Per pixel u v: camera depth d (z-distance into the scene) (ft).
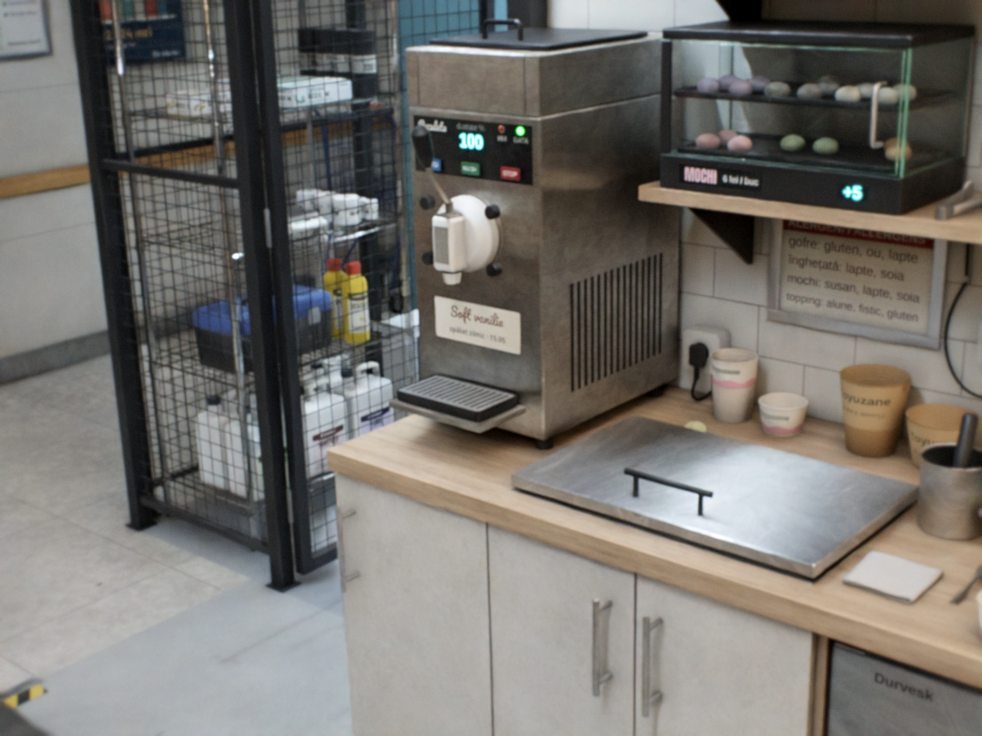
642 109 8.067
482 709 7.899
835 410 8.337
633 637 6.986
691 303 8.829
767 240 8.346
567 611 7.246
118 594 12.839
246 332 13.348
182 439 16.690
